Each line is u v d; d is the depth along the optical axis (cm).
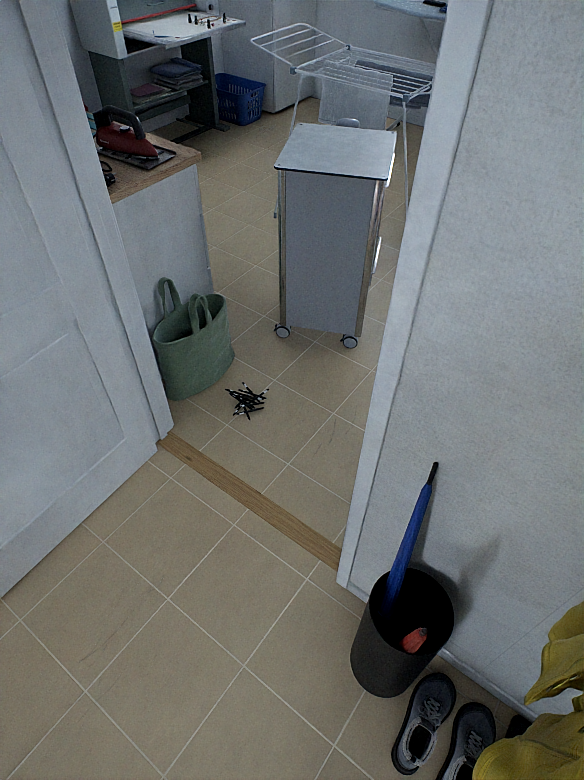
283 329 245.5
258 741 138.0
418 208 65.8
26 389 135.2
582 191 54.0
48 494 160.4
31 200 113.2
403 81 255.5
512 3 48.0
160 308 207.7
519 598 108.9
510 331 69.9
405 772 131.8
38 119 106.7
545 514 87.9
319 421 214.5
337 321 234.5
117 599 163.4
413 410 92.6
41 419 144.3
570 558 90.9
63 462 159.7
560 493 82.7
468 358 77.3
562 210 56.4
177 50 410.8
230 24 344.4
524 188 57.4
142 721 140.8
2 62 96.5
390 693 140.2
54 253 123.9
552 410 73.7
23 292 122.6
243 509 185.8
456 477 96.8
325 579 168.5
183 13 363.6
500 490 91.3
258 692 145.9
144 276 192.2
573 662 64.2
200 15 360.1
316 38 449.3
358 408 219.7
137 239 181.1
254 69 436.8
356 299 222.7
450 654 148.2
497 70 52.0
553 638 80.1
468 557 111.4
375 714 142.5
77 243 128.2
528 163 55.6
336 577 168.4
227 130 428.2
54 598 163.4
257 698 144.9
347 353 243.2
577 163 52.7
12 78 99.1
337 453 203.3
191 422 213.4
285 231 204.6
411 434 97.3
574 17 45.8
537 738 63.6
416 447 98.8
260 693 145.7
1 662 150.5
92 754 135.6
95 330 146.2
